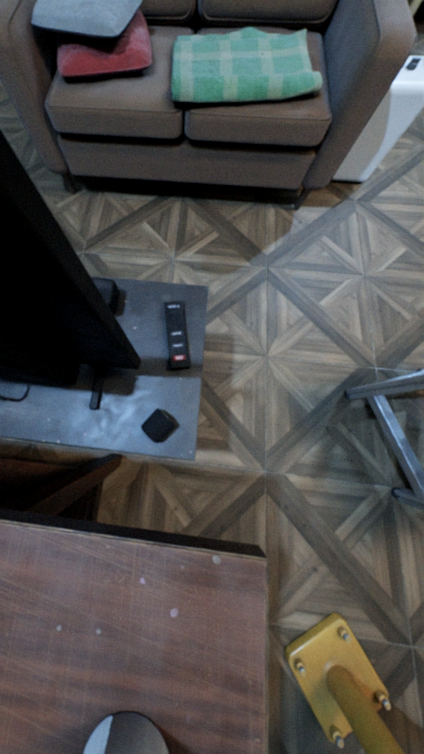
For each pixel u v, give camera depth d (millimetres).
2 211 100
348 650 719
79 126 922
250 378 993
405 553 812
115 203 1274
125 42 810
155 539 212
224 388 984
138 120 882
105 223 1237
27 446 936
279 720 704
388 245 1163
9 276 153
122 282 559
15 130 1453
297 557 815
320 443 916
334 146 899
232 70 856
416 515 843
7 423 473
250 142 911
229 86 796
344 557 813
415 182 1272
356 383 978
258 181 1074
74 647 189
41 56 861
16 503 349
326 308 1076
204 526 847
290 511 854
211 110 847
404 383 709
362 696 625
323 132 860
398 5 682
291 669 735
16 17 751
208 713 176
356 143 1092
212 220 1229
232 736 173
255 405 962
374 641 750
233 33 915
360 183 1274
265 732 173
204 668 183
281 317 1068
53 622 193
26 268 141
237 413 954
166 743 172
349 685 650
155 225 1227
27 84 836
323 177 1009
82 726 176
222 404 965
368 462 894
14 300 189
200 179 1095
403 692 715
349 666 709
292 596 786
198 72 855
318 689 697
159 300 543
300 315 1069
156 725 175
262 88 795
